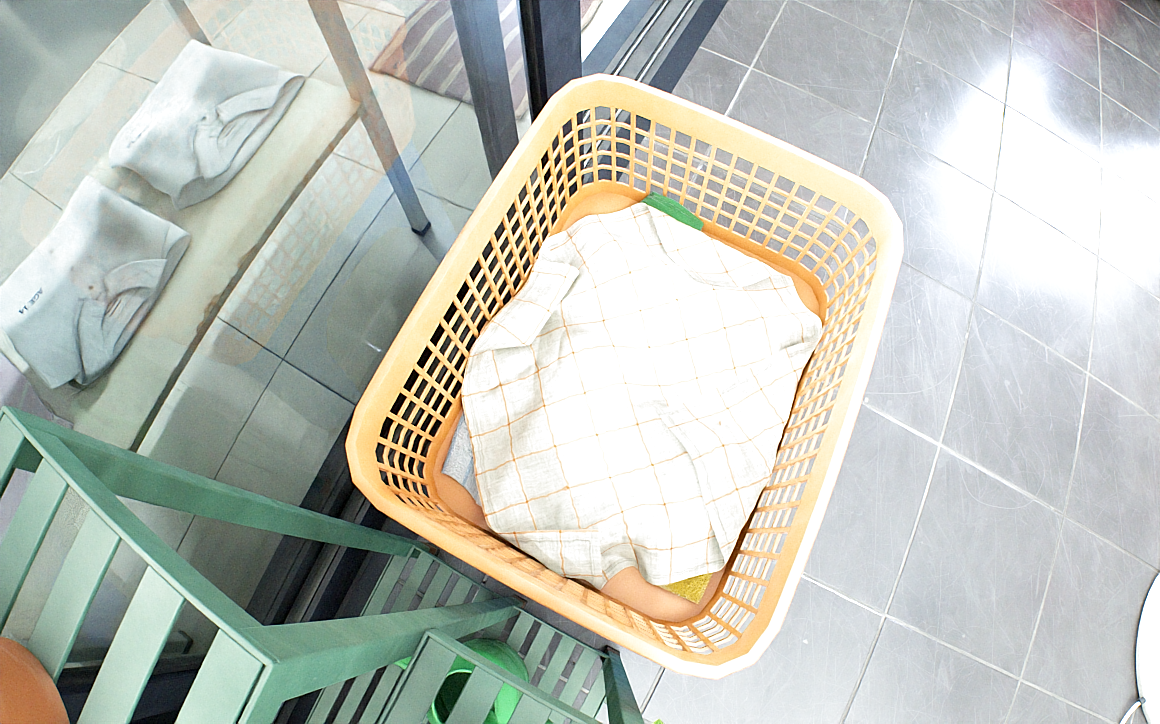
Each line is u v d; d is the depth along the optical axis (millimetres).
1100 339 988
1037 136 1147
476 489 604
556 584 502
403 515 443
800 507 469
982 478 911
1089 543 868
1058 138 1148
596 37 1211
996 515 890
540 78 736
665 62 1177
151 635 164
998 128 1149
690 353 651
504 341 624
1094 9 1329
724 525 569
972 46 1234
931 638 835
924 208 1075
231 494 352
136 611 167
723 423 619
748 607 473
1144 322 1001
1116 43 1283
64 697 350
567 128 884
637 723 383
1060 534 876
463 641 720
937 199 1082
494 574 430
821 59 1196
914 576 866
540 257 670
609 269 655
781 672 828
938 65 1205
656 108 579
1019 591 849
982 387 960
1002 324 998
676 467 582
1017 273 1032
